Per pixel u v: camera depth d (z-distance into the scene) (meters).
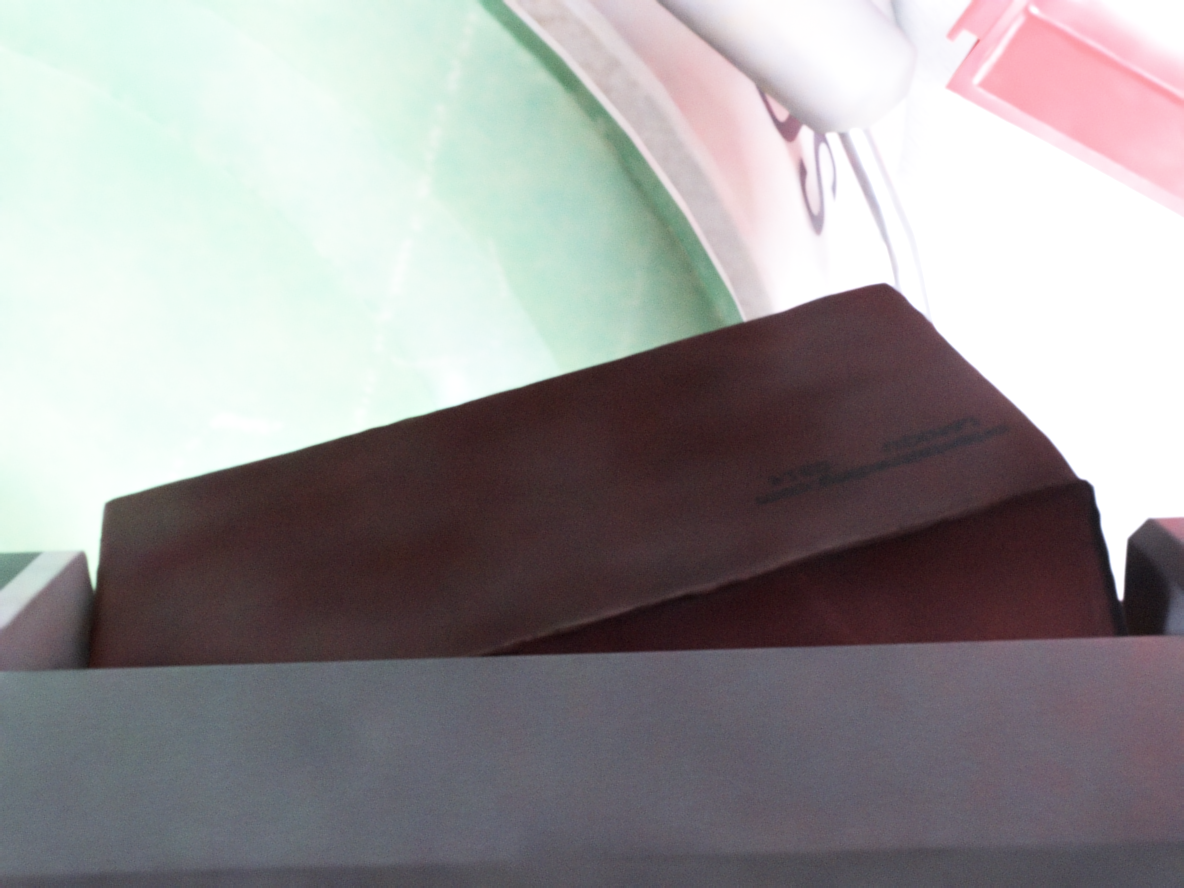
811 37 0.259
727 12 0.259
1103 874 0.082
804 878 0.082
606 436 0.169
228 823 0.086
